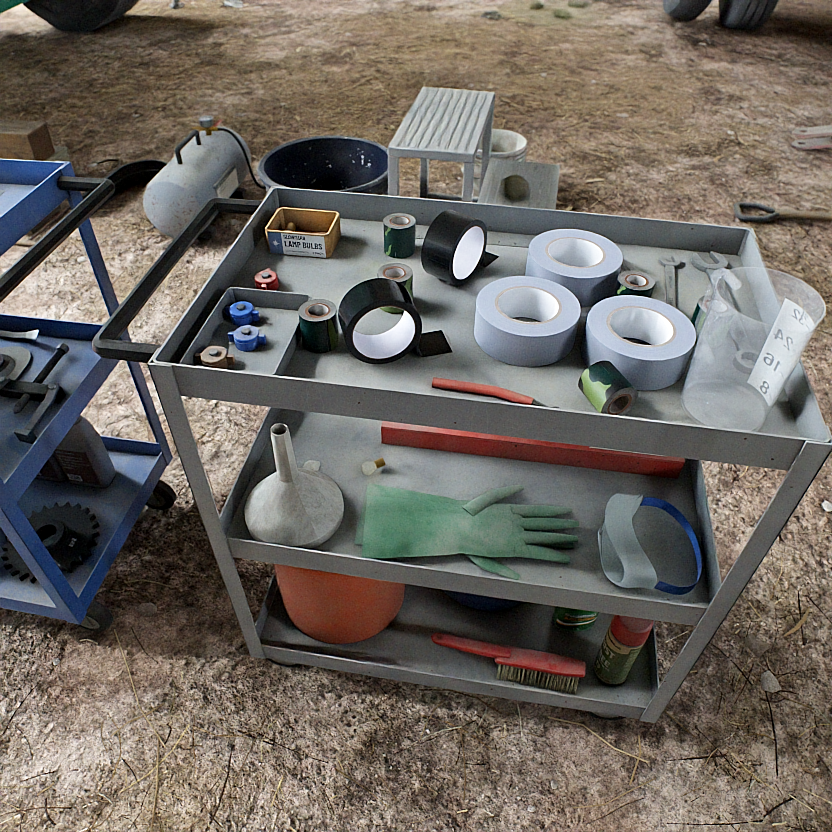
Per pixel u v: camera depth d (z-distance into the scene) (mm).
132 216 2803
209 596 1532
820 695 1361
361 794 1235
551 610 1363
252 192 2950
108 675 1395
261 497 1063
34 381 1299
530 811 1212
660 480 1163
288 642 1312
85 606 1356
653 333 873
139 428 1914
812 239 2685
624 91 3880
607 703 1185
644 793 1233
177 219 2504
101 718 1330
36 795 1224
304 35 4684
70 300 2368
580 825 1196
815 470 721
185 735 1309
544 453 1175
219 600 1525
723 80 4061
